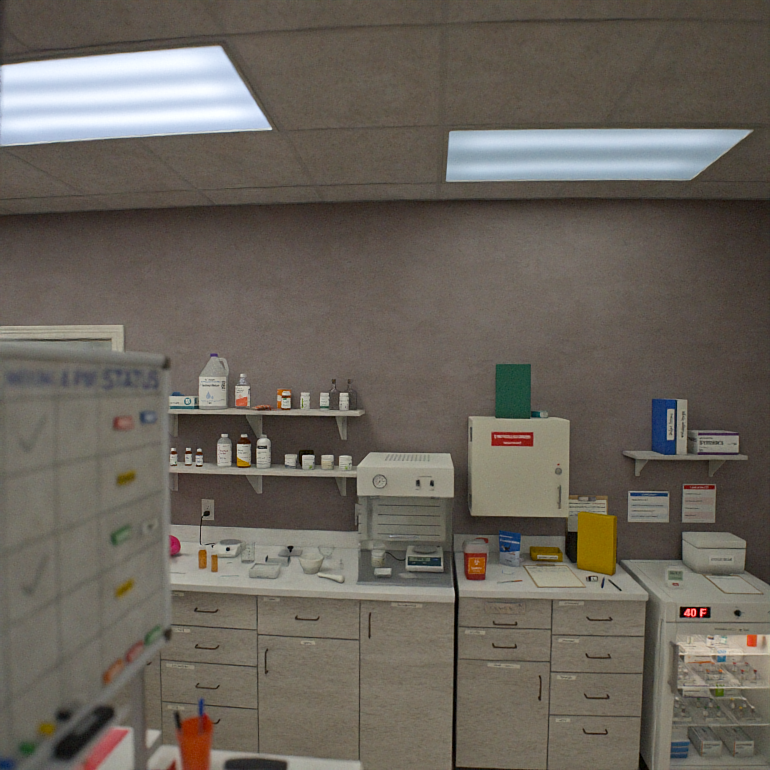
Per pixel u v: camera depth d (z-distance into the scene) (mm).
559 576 2513
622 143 2198
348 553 2871
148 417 1179
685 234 2830
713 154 2272
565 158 2366
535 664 2362
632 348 2854
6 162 2382
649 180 2577
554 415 2887
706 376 2822
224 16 1432
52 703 863
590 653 2343
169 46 1551
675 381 2835
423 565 2554
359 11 1415
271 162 2440
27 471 820
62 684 890
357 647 2356
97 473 1003
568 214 2880
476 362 2920
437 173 2554
